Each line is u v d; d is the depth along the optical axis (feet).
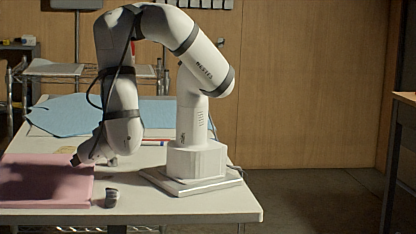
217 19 13.845
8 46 12.198
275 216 11.687
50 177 4.513
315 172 14.721
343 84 14.727
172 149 4.580
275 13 14.054
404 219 11.756
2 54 13.148
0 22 12.996
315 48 14.406
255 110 14.465
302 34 14.276
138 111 3.991
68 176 4.563
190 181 4.527
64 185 4.352
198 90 4.407
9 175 4.495
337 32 14.420
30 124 6.336
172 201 4.269
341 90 14.751
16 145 5.488
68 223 3.924
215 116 14.321
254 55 14.177
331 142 14.995
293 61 14.377
